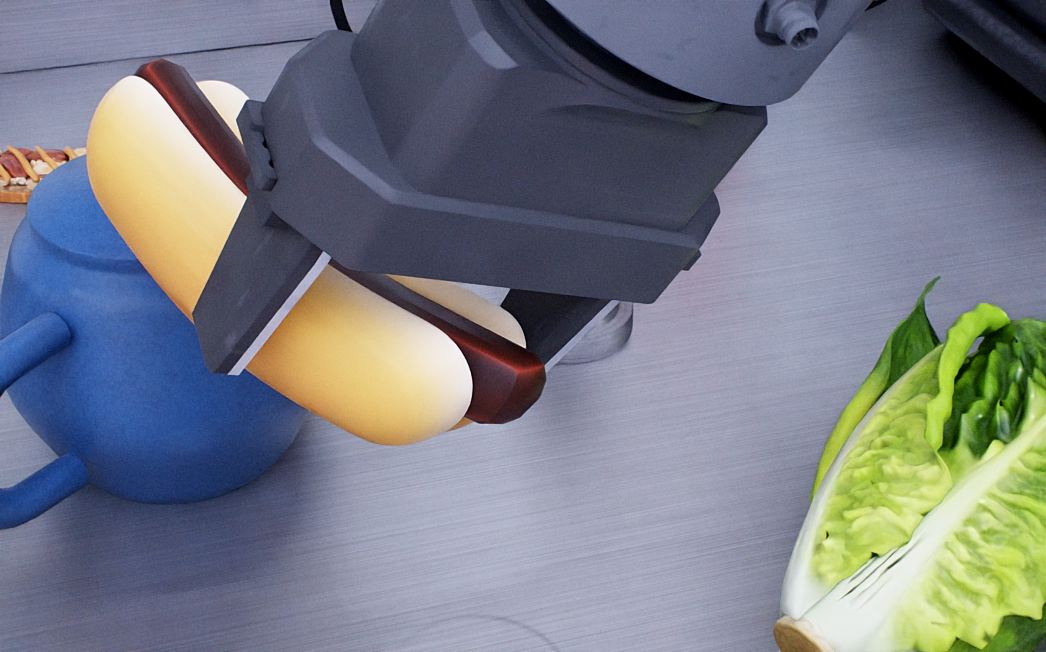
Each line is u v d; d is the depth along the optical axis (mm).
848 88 865
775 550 560
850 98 855
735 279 705
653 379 643
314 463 596
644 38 324
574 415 622
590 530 567
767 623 531
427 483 587
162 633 523
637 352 658
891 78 876
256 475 580
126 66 874
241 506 575
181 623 527
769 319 680
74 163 565
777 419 622
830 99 854
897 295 697
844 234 738
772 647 522
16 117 822
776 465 599
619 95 347
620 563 554
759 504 580
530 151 360
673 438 611
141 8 867
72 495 579
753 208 757
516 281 392
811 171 788
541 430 614
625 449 605
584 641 523
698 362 653
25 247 541
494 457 600
